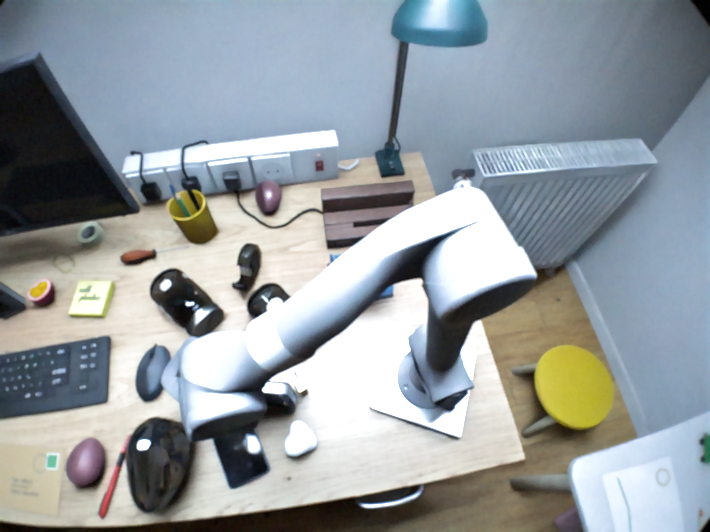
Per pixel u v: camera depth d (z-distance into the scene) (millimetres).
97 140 767
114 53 615
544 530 1147
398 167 895
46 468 573
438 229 223
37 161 528
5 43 533
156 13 574
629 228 1259
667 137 1038
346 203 790
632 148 1009
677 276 1080
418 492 656
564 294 1575
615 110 932
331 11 629
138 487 468
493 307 231
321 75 739
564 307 1546
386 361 667
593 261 1472
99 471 556
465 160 1029
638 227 1217
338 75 745
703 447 800
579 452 1267
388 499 771
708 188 927
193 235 765
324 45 684
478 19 455
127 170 760
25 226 645
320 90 769
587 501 767
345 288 222
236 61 681
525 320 1516
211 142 836
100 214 661
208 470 589
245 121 804
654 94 892
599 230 1413
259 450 599
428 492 1212
